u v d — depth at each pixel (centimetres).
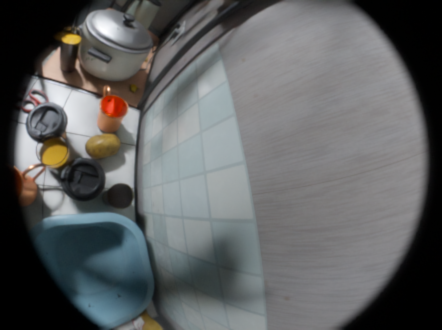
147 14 33.6
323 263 8.1
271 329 8.4
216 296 14.3
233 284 13.2
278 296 9.6
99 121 26.0
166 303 22.8
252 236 13.0
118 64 26.5
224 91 18.6
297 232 10.3
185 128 23.6
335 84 9.3
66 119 15.2
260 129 14.2
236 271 13.3
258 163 13.9
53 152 12.3
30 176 10.8
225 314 12.7
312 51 10.7
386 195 5.9
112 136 26.7
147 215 30.6
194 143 21.2
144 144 37.6
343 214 8.1
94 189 18.1
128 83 38.7
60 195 16.9
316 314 6.4
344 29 7.7
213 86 20.4
